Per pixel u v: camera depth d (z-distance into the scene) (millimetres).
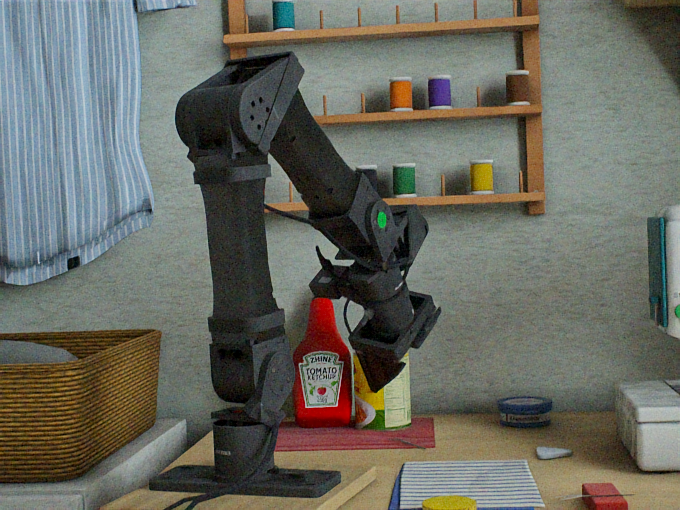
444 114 1515
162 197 1631
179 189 1627
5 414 1230
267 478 1102
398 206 1377
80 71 1576
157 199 1632
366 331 1403
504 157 1568
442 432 1437
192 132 1100
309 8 1595
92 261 1647
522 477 1167
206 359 1631
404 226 1324
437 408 1592
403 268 1371
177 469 1168
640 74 1542
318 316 1554
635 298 1553
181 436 1592
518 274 1571
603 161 1552
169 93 1625
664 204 1544
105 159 1579
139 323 1641
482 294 1578
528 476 1171
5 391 1227
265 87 1096
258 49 1606
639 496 1079
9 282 1604
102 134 1578
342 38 1548
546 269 1566
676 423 1159
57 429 1228
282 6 1544
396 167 1537
